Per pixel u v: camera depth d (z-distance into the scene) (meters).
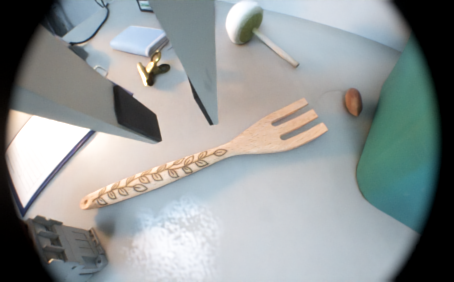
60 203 0.215
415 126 0.112
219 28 0.365
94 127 0.054
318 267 0.162
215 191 0.207
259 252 0.174
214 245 0.180
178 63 0.321
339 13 0.315
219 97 0.274
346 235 0.172
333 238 0.172
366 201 0.185
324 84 0.268
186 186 0.213
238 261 0.172
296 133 0.233
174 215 0.198
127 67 0.332
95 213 0.206
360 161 0.198
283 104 0.257
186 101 0.276
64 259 0.134
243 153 0.219
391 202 0.154
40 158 0.246
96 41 0.398
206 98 0.059
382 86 0.250
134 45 0.330
